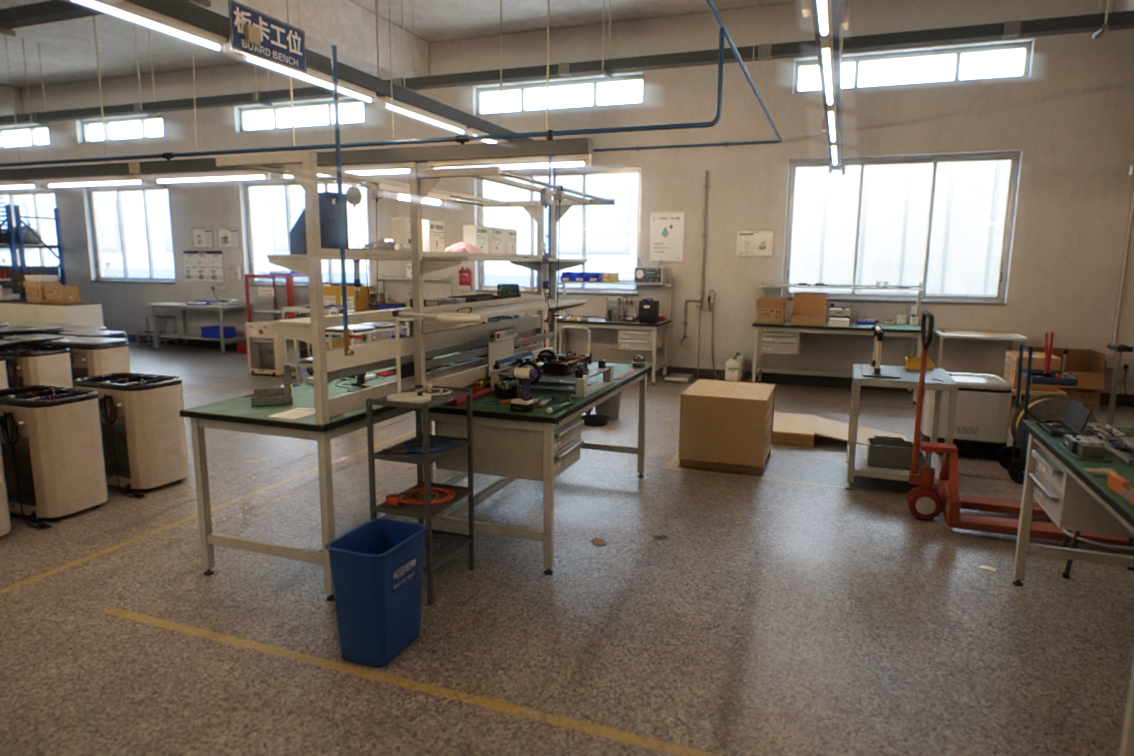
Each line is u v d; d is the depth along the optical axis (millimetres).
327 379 3041
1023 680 2595
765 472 5144
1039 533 3833
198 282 12022
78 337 6806
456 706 2414
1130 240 7466
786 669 2652
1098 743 2256
